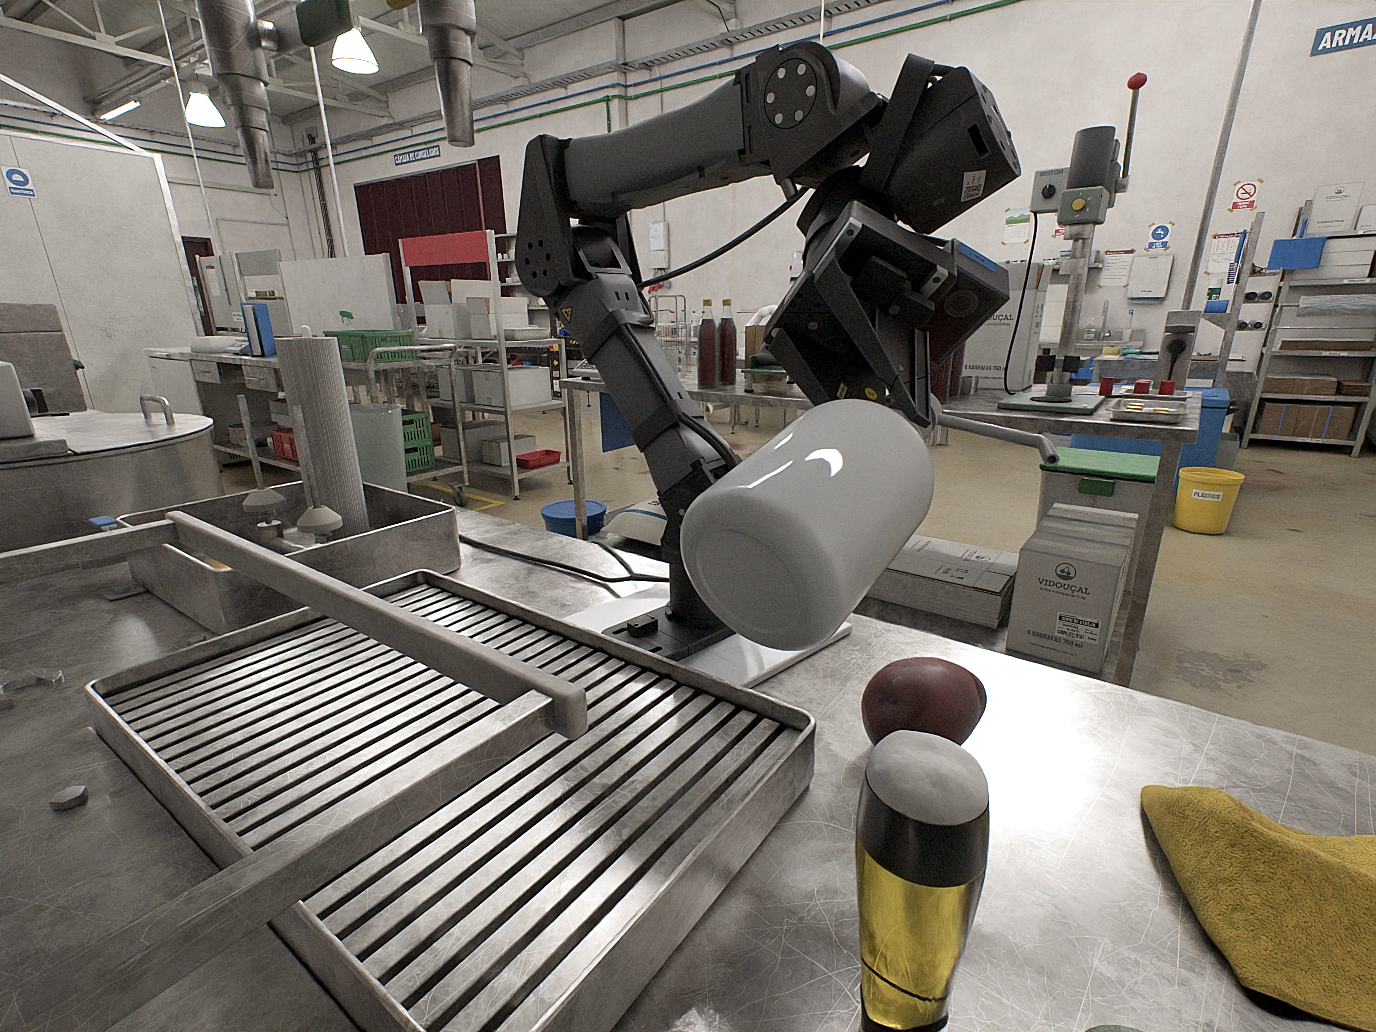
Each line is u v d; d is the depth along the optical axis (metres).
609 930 0.293
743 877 0.358
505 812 0.364
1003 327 2.132
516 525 0.936
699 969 0.309
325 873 0.189
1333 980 0.299
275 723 0.441
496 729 0.233
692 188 0.518
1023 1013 0.291
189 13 8.927
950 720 0.406
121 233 5.729
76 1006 0.148
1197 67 5.402
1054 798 0.414
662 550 0.579
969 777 0.215
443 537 0.750
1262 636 2.404
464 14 0.272
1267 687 2.091
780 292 7.968
